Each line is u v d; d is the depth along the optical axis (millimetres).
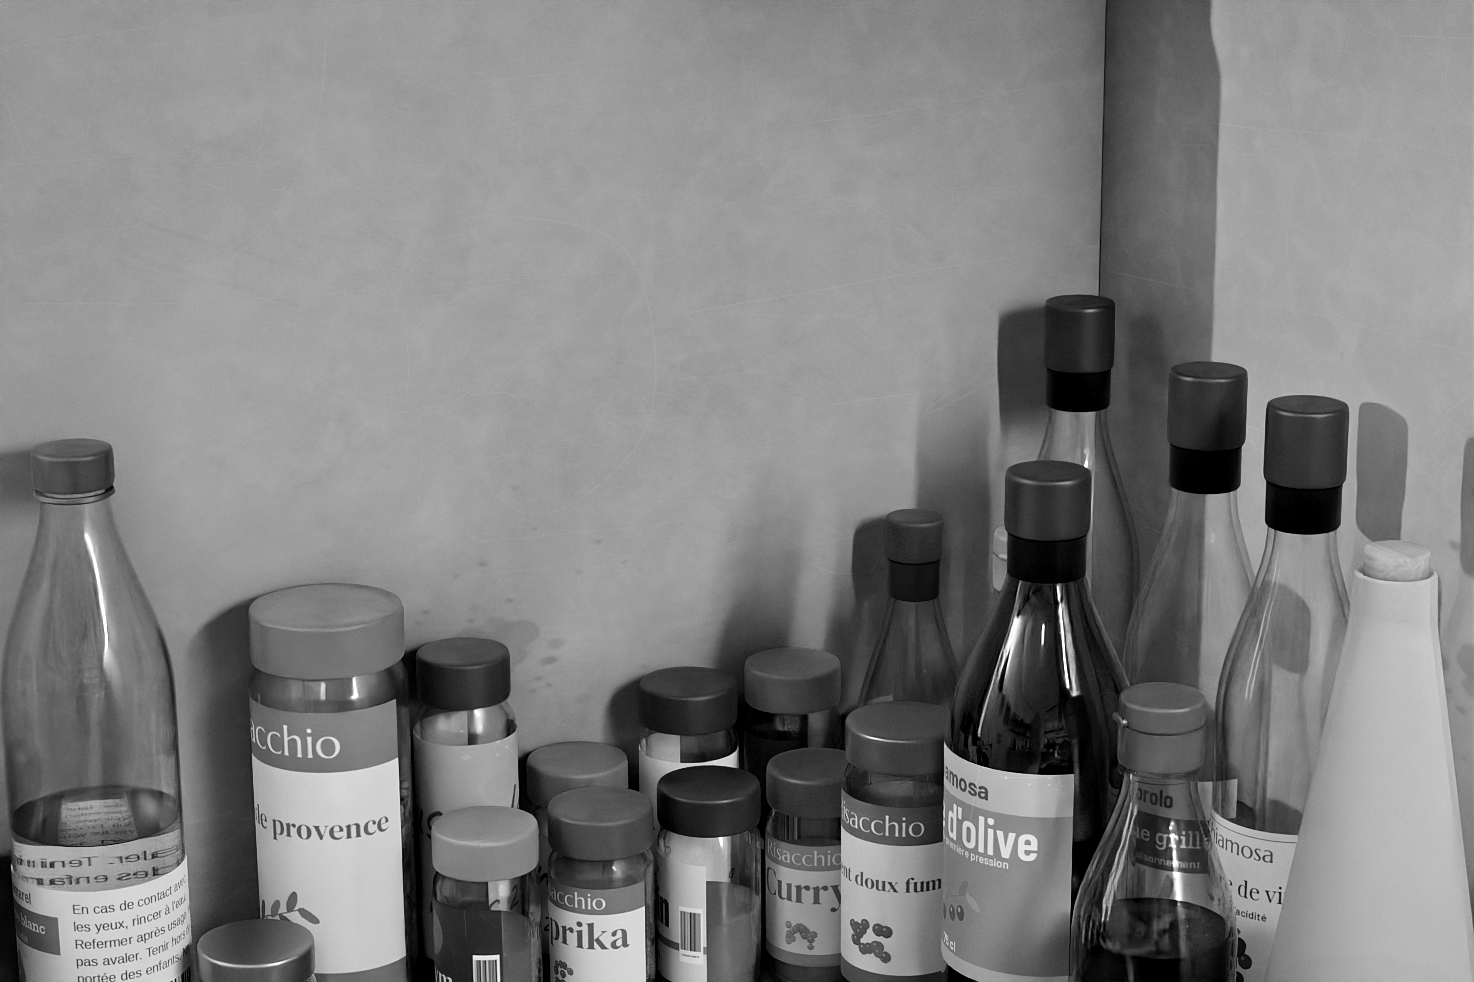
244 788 1298
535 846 1259
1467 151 1186
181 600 1265
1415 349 1230
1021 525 1184
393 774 1256
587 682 1362
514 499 1324
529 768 1331
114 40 1197
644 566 1361
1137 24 1380
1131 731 1137
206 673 1278
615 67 1297
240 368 1253
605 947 1277
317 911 1256
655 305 1332
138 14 1199
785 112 1339
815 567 1401
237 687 1286
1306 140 1278
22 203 1196
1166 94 1366
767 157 1340
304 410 1270
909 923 1273
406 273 1276
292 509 1278
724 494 1370
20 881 1213
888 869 1268
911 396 1403
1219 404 1213
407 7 1249
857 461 1398
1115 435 1439
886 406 1398
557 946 1287
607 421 1335
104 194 1210
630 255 1321
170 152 1218
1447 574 1229
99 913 1204
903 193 1376
